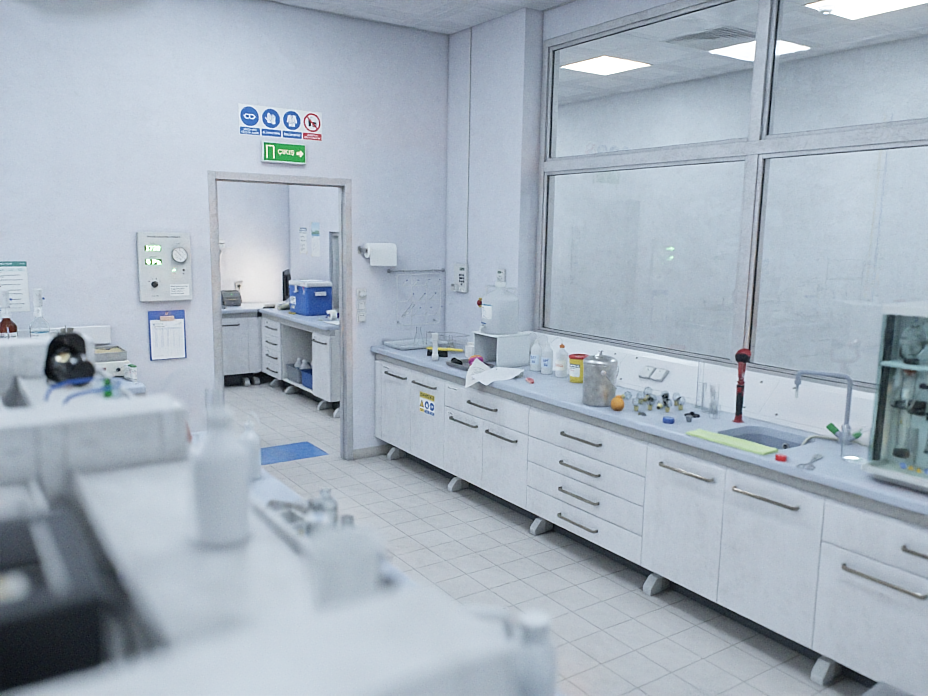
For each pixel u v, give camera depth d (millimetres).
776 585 3200
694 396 4153
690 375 4283
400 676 591
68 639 634
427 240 6142
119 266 4897
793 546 3121
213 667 600
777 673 3207
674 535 3630
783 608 3181
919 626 2741
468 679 619
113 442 1393
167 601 912
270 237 9232
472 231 5921
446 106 6070
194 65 4984
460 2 5136
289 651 624
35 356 2195
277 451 6217
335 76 5525
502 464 4720
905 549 2726
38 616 619
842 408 3568
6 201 4513
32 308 4661
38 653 623
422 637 648
